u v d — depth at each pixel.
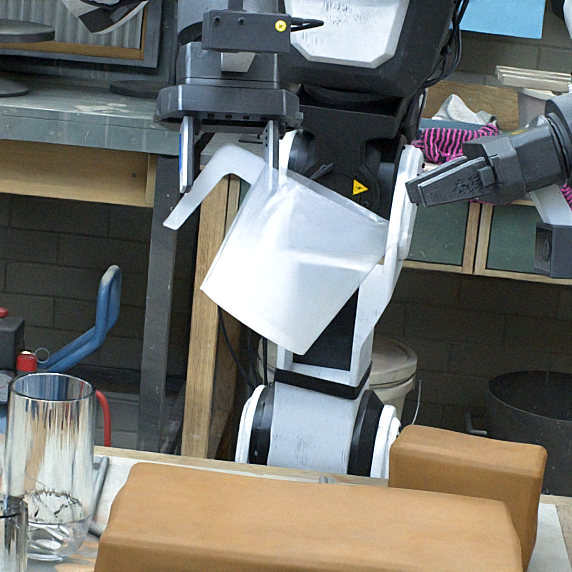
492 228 2.636
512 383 3.057
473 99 3.236
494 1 3.023
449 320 3.383
